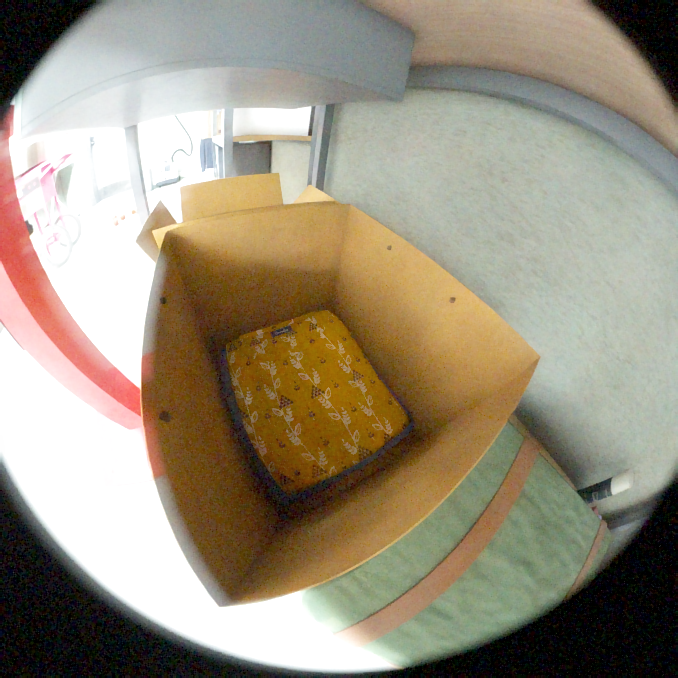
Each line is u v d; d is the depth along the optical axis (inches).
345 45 6.20
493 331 7.64
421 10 3.87
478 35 4.29
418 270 10.66
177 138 80.93
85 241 37.98
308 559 2.22
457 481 2.97
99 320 21.93
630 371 5.22
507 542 3.04
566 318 10.84
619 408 5.49
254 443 9.40
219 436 7.49
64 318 6.55
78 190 50.95
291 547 3.18
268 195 26.70
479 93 10.63
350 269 16.31
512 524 3.79
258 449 9.19
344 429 11.00
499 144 11.68
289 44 5.22
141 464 10.88
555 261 11.00
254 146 47.82
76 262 29.98
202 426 6.13
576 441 8.85
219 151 43.19
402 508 3.30
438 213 19.21
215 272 11.86
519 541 2.80
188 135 79.43
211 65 4.39
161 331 5.72
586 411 8.61
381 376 16.25
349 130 25.24
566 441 9.89
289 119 28.37
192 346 9.42
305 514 7.44
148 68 2.76
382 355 15.42
